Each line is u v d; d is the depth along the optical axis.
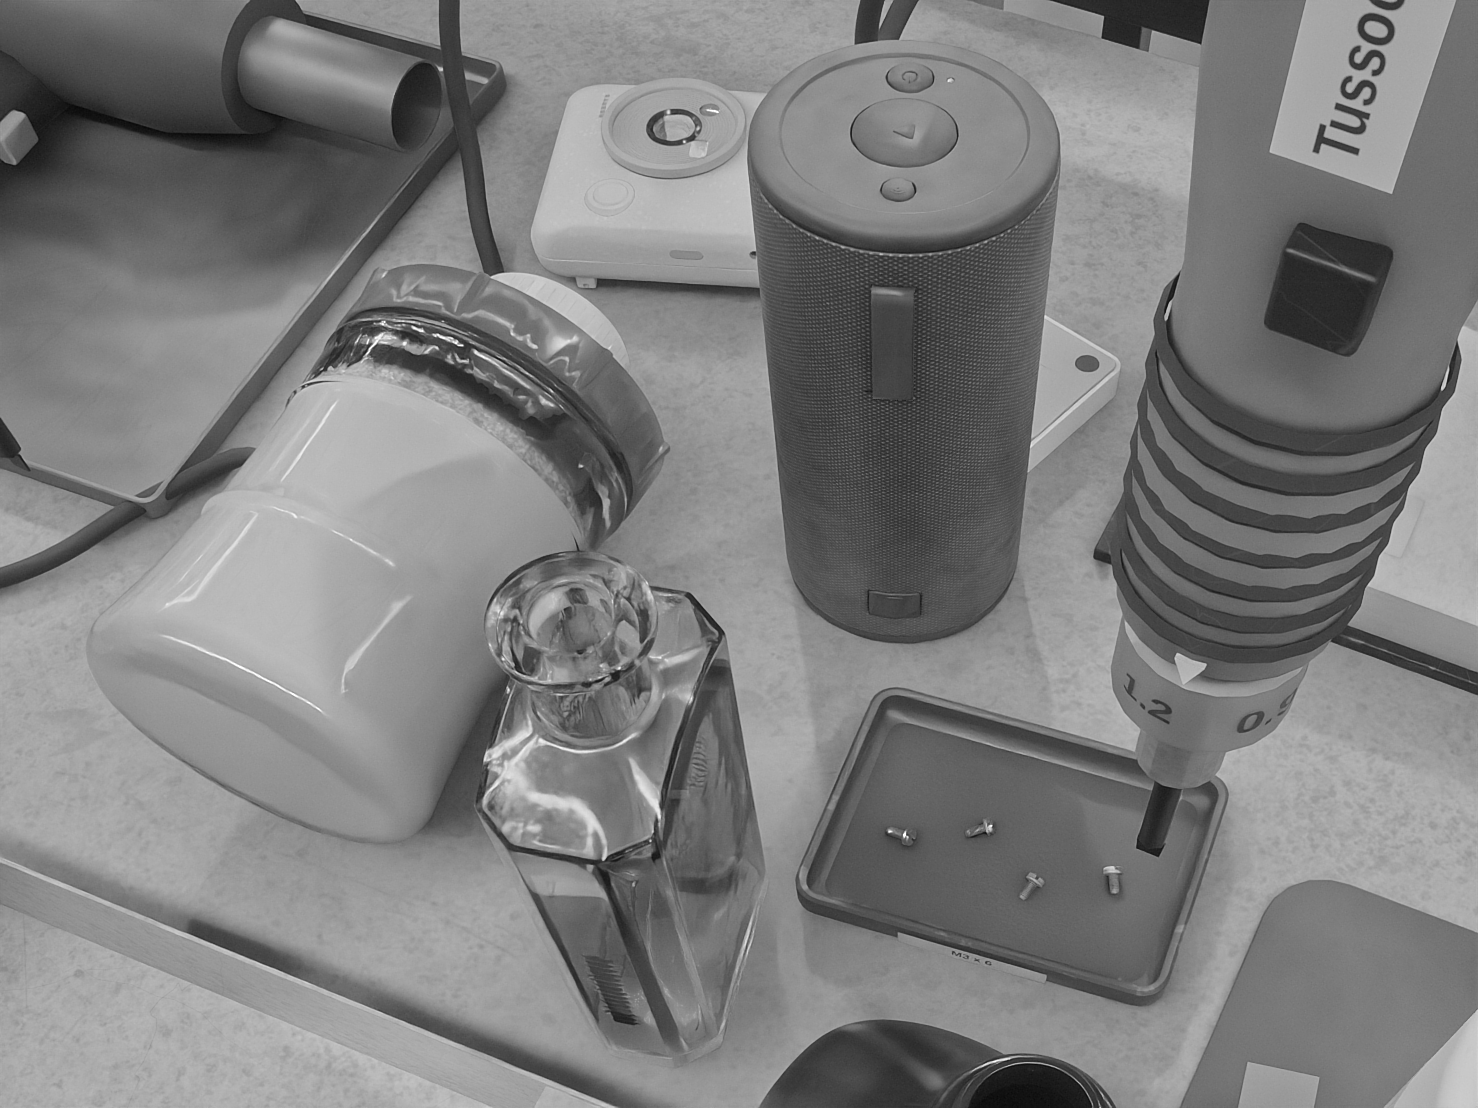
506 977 0.515
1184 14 0.751
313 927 0.519
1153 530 0.227
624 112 0.586
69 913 0.486
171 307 0.598
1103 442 0.586
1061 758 0.538
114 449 0.576
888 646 0.556
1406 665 0.555
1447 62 0.142
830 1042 0.385
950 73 0.401
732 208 0.574
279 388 0.588
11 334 0.594
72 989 0.510
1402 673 0.557
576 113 0.593
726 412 0.587
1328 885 0.529
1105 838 0.530
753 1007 0.514
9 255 0.607
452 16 0.556
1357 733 0.549
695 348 0.597
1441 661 0.552
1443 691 0.555
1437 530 0.527
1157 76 0.649
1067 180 0.628
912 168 0.390
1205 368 0.194
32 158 0.624
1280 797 0.541
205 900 0.522
